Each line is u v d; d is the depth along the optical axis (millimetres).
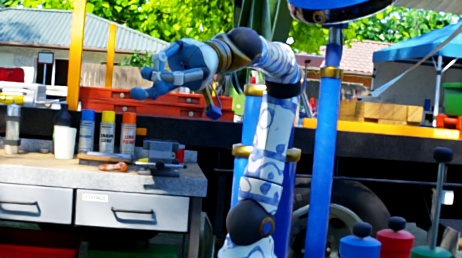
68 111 2860
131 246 2723
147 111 2997
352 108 3319
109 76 5173
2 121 2837
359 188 3063
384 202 3734
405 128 3053
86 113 2780
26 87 3162
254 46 1186
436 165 4157
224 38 1157
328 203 1588
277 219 1682
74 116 2864
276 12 3237
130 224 2348
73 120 2865
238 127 2931
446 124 3388
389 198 3685
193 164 2840
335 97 1567
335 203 3067
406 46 10596
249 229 1463
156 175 2358
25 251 2494
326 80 1566
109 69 5170
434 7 4130
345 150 2982
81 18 2866
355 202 3059
